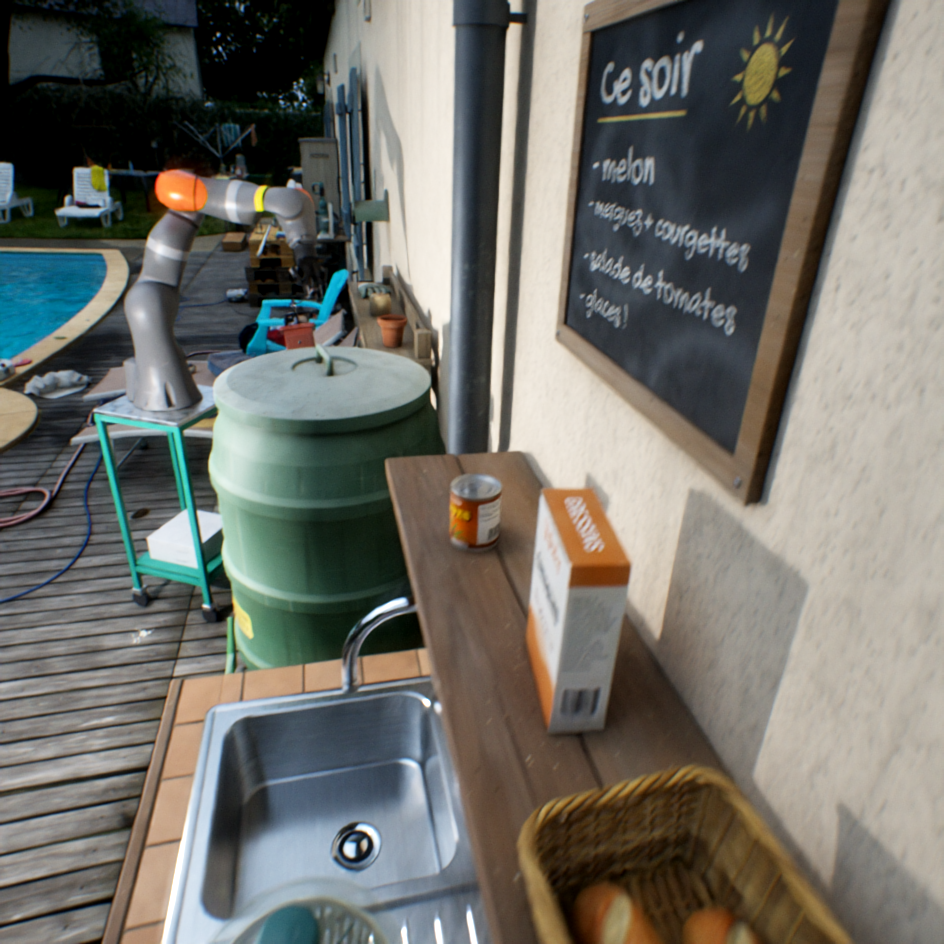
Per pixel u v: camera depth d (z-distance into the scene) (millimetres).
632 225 694
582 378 882
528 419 1132
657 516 702
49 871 1844
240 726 1199
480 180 1053
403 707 1281
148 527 3384
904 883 419
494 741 615
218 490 1460
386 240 3248
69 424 4461
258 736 1225
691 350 598
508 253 1184
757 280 501
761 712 547
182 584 2982
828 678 469
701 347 582
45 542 3228
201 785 1073
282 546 1427
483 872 506
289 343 2093
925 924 407
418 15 1934
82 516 3450
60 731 2249
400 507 988
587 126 789
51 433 4324
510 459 1150
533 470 1124
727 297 540
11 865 1858
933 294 369
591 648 584
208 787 1071
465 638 738
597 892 453
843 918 474
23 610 2784
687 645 658
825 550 463
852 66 398
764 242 491
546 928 397
